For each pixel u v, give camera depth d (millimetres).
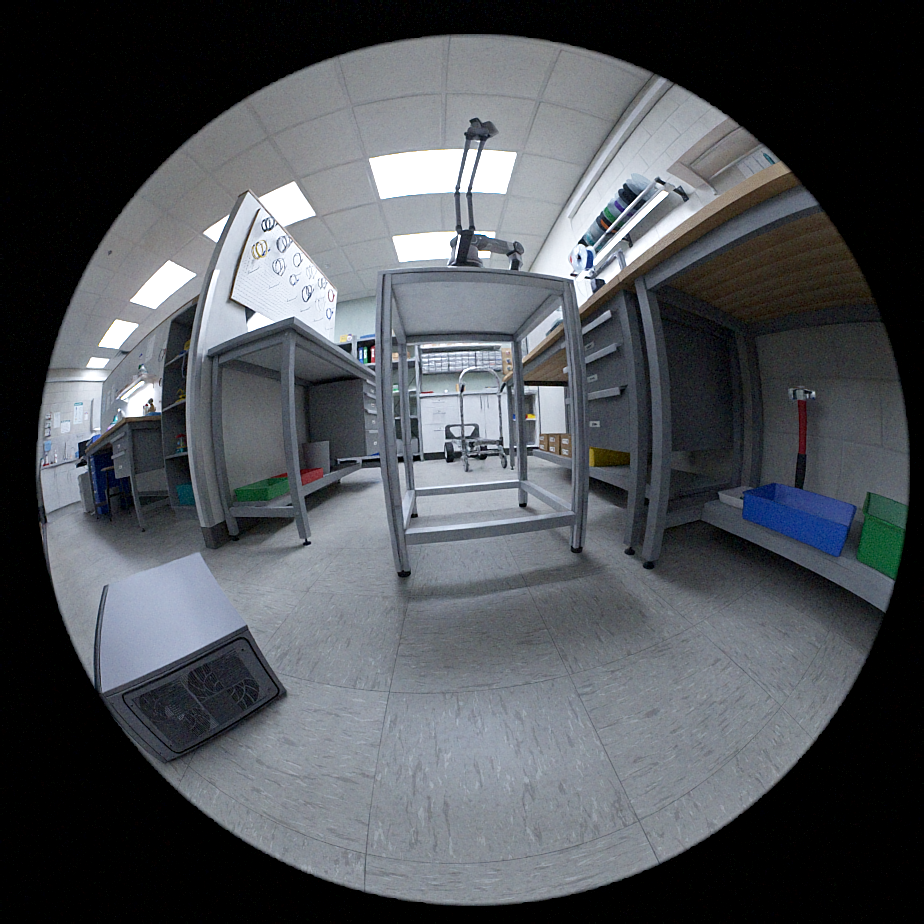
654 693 256
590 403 935
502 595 619
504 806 128
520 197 1611
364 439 1781
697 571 552
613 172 857
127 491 1218
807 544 226
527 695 319
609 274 1450
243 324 926
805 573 299
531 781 163
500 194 1582
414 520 1219
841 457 234
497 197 1624
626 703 257
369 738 229
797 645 147
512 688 338
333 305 2049
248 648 239
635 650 365
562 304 698
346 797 116
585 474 757
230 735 131
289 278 1190
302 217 1408
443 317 951
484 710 297
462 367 3657
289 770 126
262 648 361
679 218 643
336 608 553
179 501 1129
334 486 2113
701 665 266
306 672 336
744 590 396
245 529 1015
